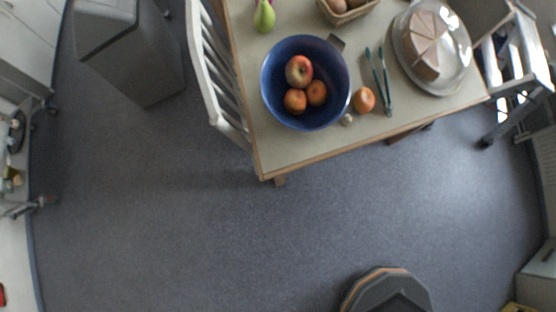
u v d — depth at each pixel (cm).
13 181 96.4
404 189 130.3
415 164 132.7
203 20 67.1
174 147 137.5
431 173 131.5
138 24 84.6
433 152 133.7
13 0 91.9
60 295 120.2
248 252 126.5
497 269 117.8
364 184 131.5
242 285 123.3
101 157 137.7
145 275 124.3
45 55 135.5
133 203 132.0
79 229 129.2
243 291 122.7
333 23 63.2
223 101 141.8
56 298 119.6
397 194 129.9
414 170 132.1
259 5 58.0
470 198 127.7
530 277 98.7
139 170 135.6
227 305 121.4
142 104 136.5
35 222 129.9
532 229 120.5
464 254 121.6
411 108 61.5
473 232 123.7
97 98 145.7
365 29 66.1
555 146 97.4
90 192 133.6
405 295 92.0
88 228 129.4
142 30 89.0
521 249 118.6
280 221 129.1
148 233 128.8
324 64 59.6
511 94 77.5
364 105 57.3
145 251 126.9
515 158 131.1
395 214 128.0
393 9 67.6
